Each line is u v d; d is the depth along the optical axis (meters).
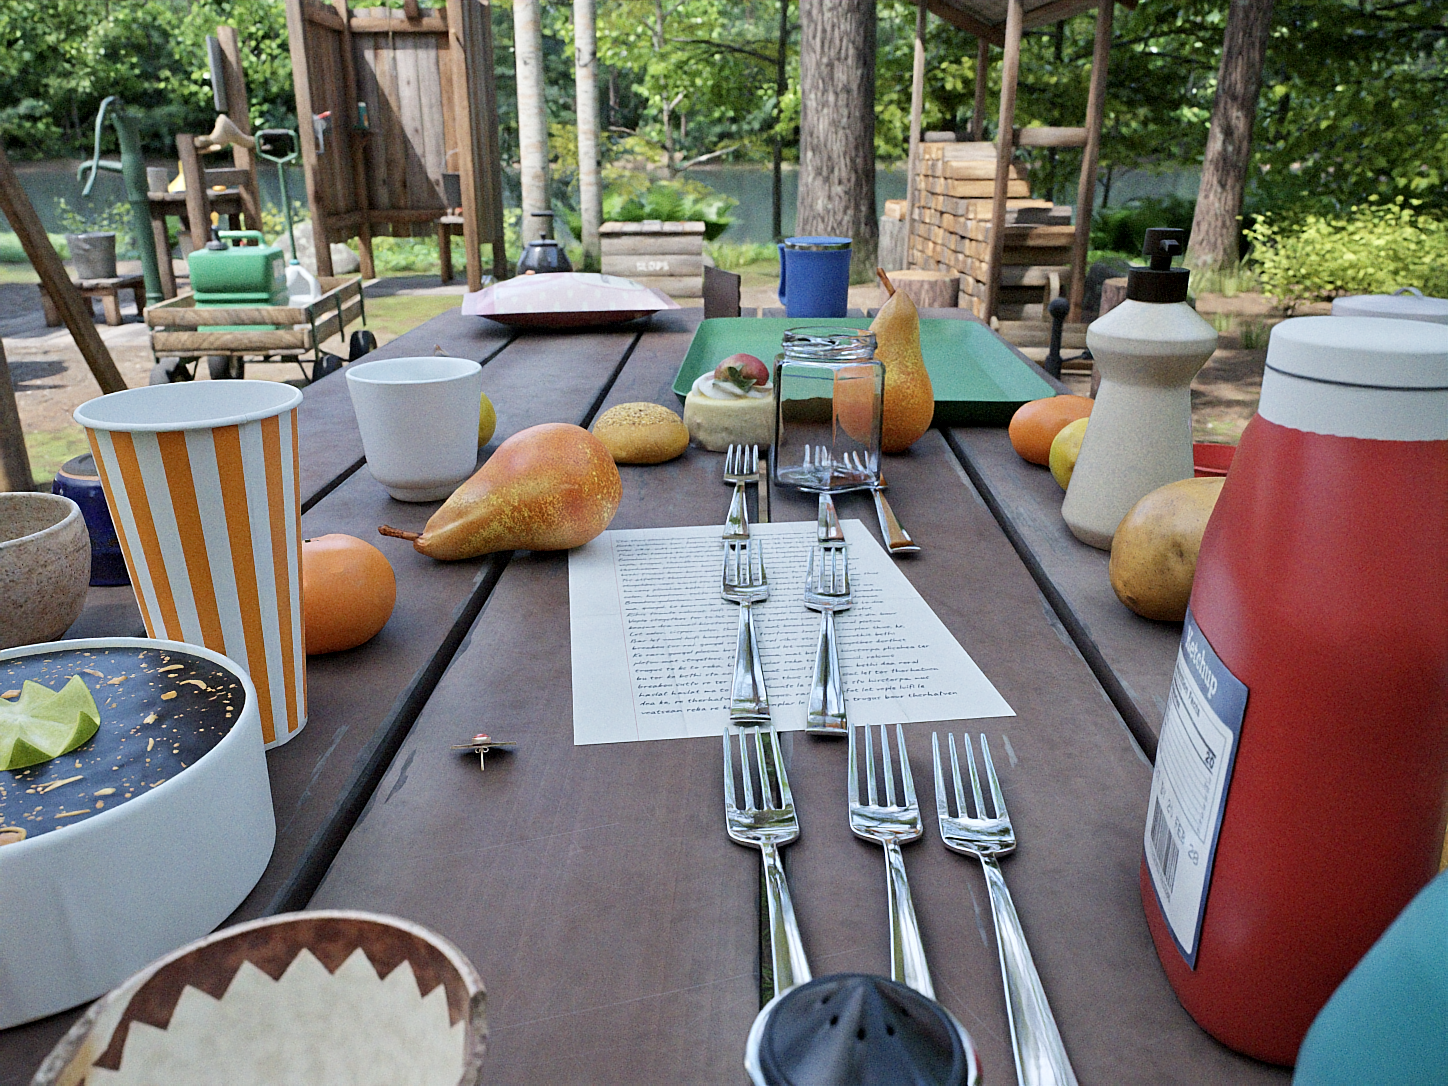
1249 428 0.273
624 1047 0.286
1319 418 0.251
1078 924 0.331
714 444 0.836
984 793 0.398
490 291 1.375
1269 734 0.258
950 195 6.175
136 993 0.203
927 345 1.264
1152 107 11.455
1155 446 0.606
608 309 1.338
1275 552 0.256
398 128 8.133
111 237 6.309
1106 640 0.519
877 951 0.320
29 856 0.279
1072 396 0.787
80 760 0.322
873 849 0.366
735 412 0.827
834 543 0.629
